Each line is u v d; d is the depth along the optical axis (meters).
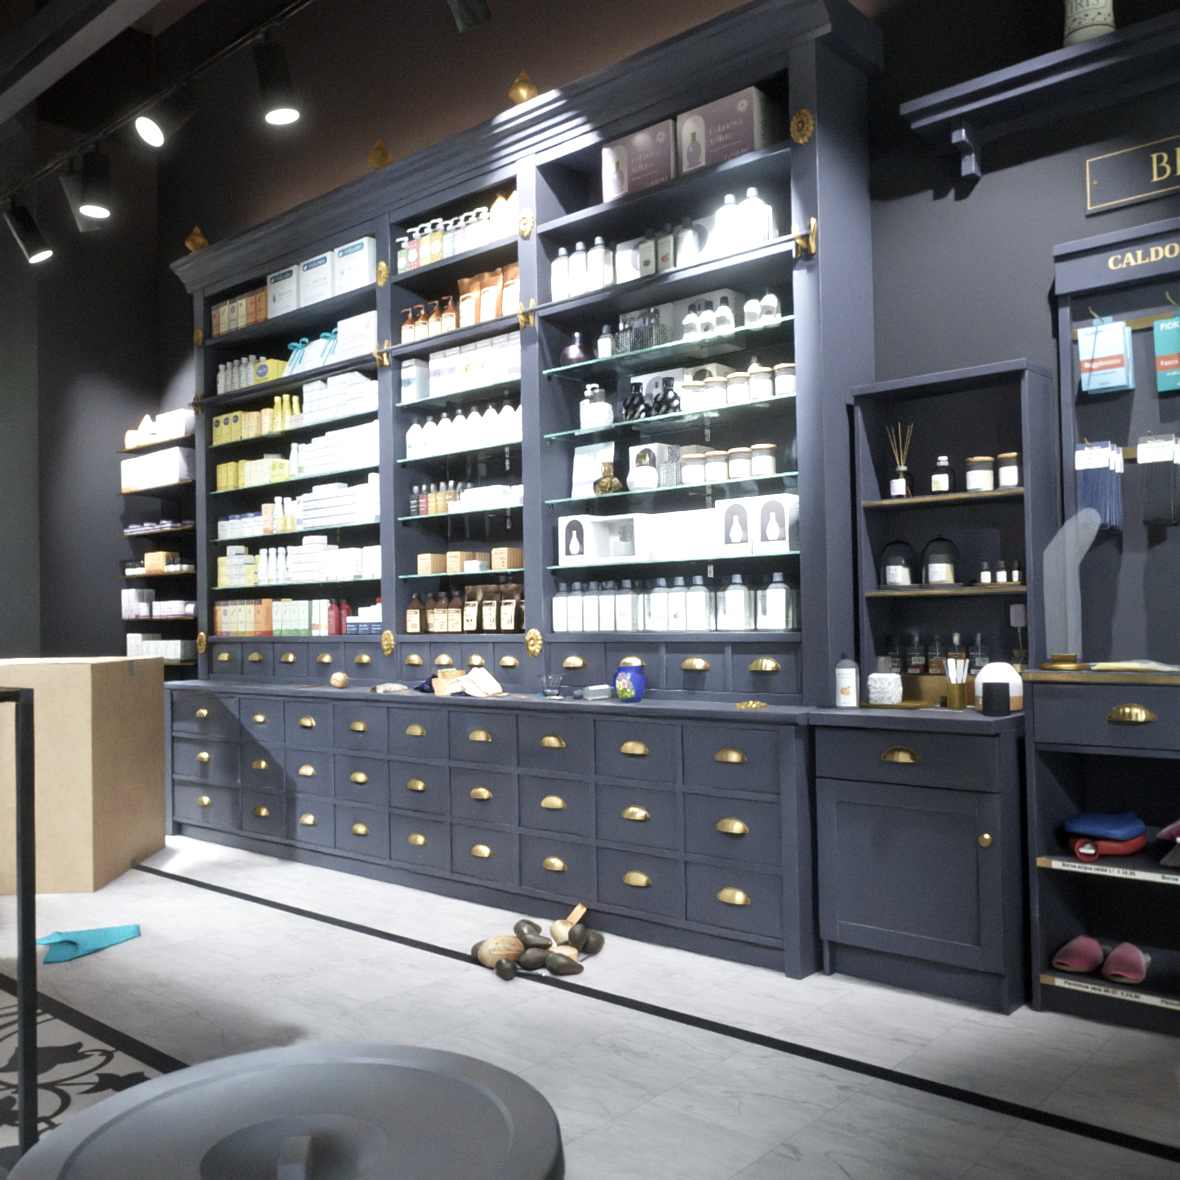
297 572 5.379
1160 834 2.851
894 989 3.154
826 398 3.458
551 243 4.332
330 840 4.786
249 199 6.238
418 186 4.701
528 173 4.294
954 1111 2.377
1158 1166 2.127
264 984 3.305
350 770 4.694
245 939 3.781
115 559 6.667
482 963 3.404
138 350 6.812
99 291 6.642
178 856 5.166
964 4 3.509
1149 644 3.126
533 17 4.768
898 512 3.615
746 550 3.675
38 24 5.244
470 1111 1.198
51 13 5.149
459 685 4.254
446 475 5.064
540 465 4.250
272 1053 1.353
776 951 3.339
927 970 3.118
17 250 6.558
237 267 5.657
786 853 3.275
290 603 5.400
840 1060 2.660
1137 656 3.147
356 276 5.063
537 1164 1.065
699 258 3.879
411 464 4.914
